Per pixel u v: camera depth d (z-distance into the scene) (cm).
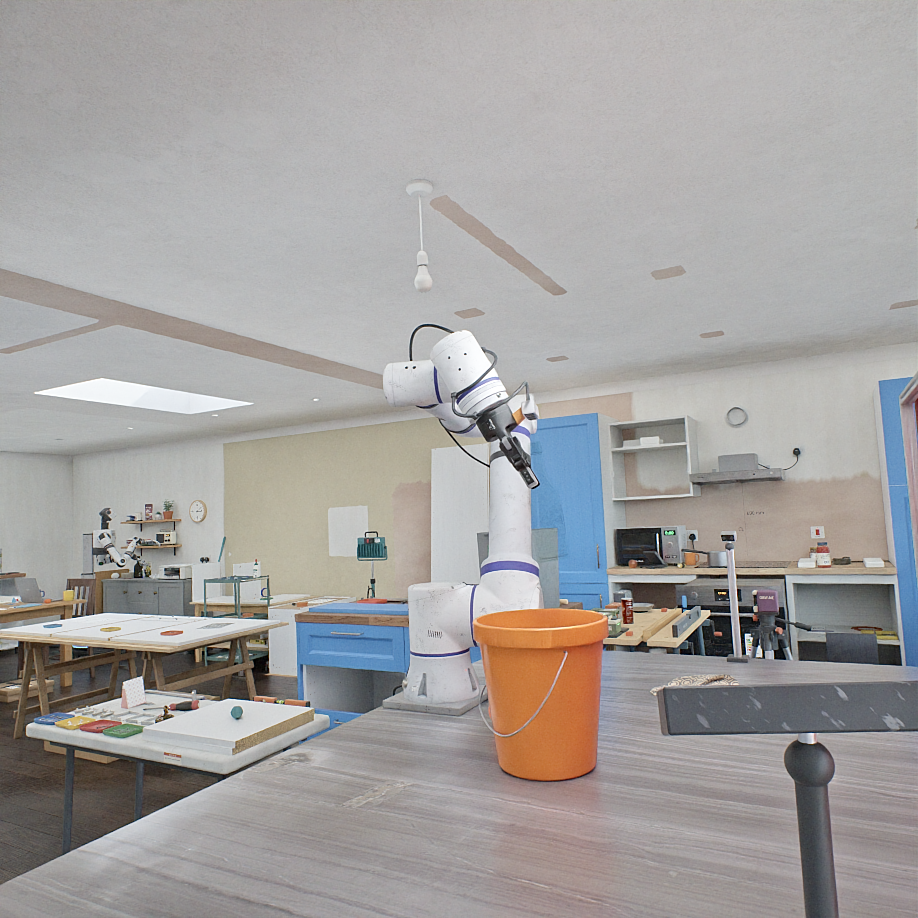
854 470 483.5
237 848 102.6
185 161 194.0
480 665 220.0
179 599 743.3
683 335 417.9
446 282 304.0
